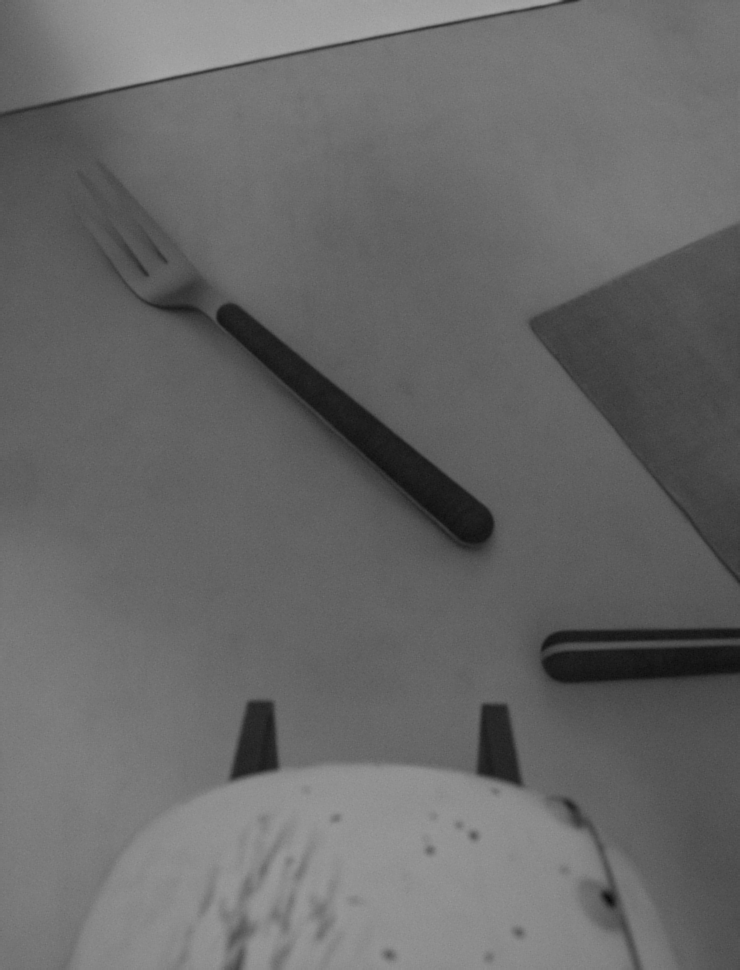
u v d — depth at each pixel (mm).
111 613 236
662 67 368
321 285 298
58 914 199
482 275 304
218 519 252
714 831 215
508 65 364
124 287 294
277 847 86
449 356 286
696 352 290
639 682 233
